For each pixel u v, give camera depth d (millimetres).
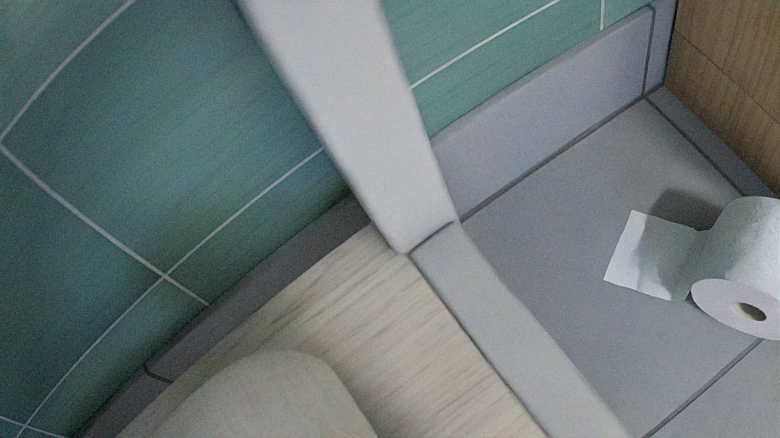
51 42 142
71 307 244
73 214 209
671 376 423
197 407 189
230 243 312
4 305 200
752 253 369
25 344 228
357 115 195
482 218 460
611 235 455
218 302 337
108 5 154
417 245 294
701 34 407
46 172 181
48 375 258
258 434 188
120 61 177
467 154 397
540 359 275
